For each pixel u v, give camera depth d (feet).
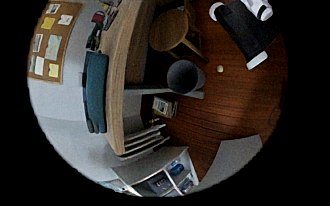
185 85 2.551
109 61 0.455
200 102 2.317
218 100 1.961
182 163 1.857
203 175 1.182
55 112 1.013
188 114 2.505
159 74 3.559
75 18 1.325
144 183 0.758
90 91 0.380
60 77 1.270
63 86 1.358
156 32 1.674
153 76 3.568
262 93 1.043
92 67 0.381
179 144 2.447
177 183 0.896
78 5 1.241
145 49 3.274
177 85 2.302
